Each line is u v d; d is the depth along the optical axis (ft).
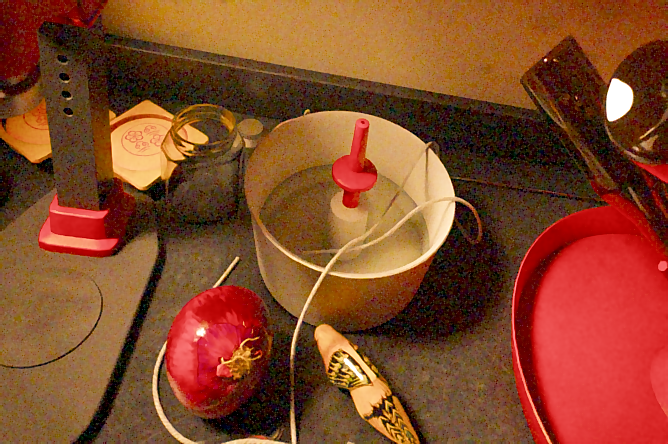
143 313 1.922
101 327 1.827
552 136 2.697
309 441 1.736
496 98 2.688
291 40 2.559
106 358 1.766
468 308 2.145
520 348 2.050
